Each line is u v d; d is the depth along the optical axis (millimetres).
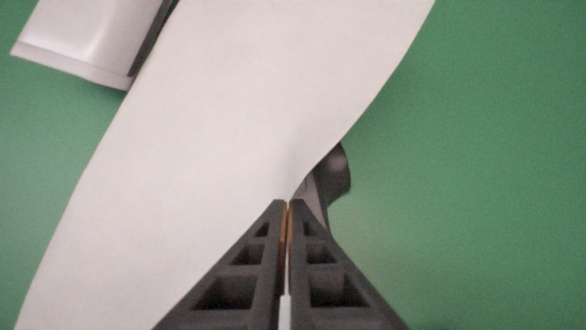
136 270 147
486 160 224
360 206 205
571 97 245
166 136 149
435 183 215
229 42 159
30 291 150
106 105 198
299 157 116
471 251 208
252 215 134
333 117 119
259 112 144
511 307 203
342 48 143
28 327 145
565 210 223
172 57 161
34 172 185
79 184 158
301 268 63
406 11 145
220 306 62
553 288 210
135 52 168
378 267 198
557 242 217
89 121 195
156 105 153
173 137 149
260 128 141
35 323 144
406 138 220
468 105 231
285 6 164
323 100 129
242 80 151
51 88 196
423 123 224
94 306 146
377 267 198
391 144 217
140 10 162
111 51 152
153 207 147
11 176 183
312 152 110
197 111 150
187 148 147
